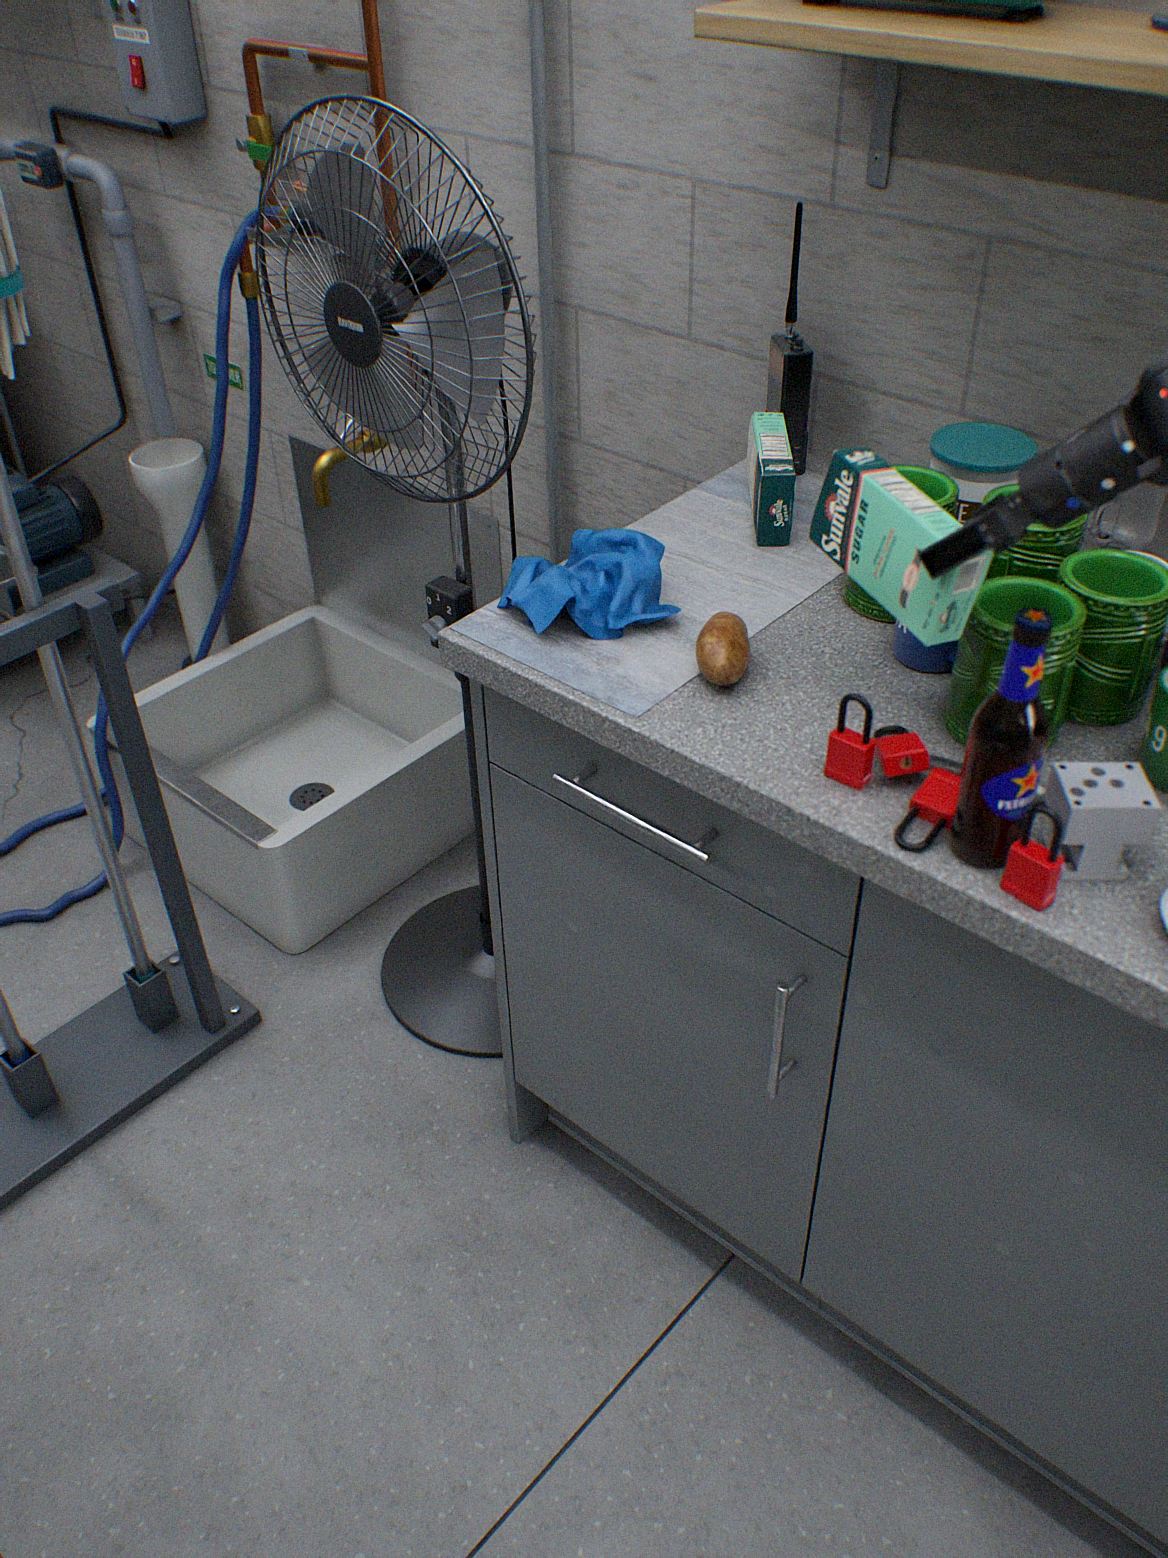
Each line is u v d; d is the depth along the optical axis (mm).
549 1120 1995
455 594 1744
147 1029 2114
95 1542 1529
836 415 1666
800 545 1518
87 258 2661
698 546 1521
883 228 1501
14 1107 1995
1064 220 1362
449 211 1947
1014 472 1396
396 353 1548
